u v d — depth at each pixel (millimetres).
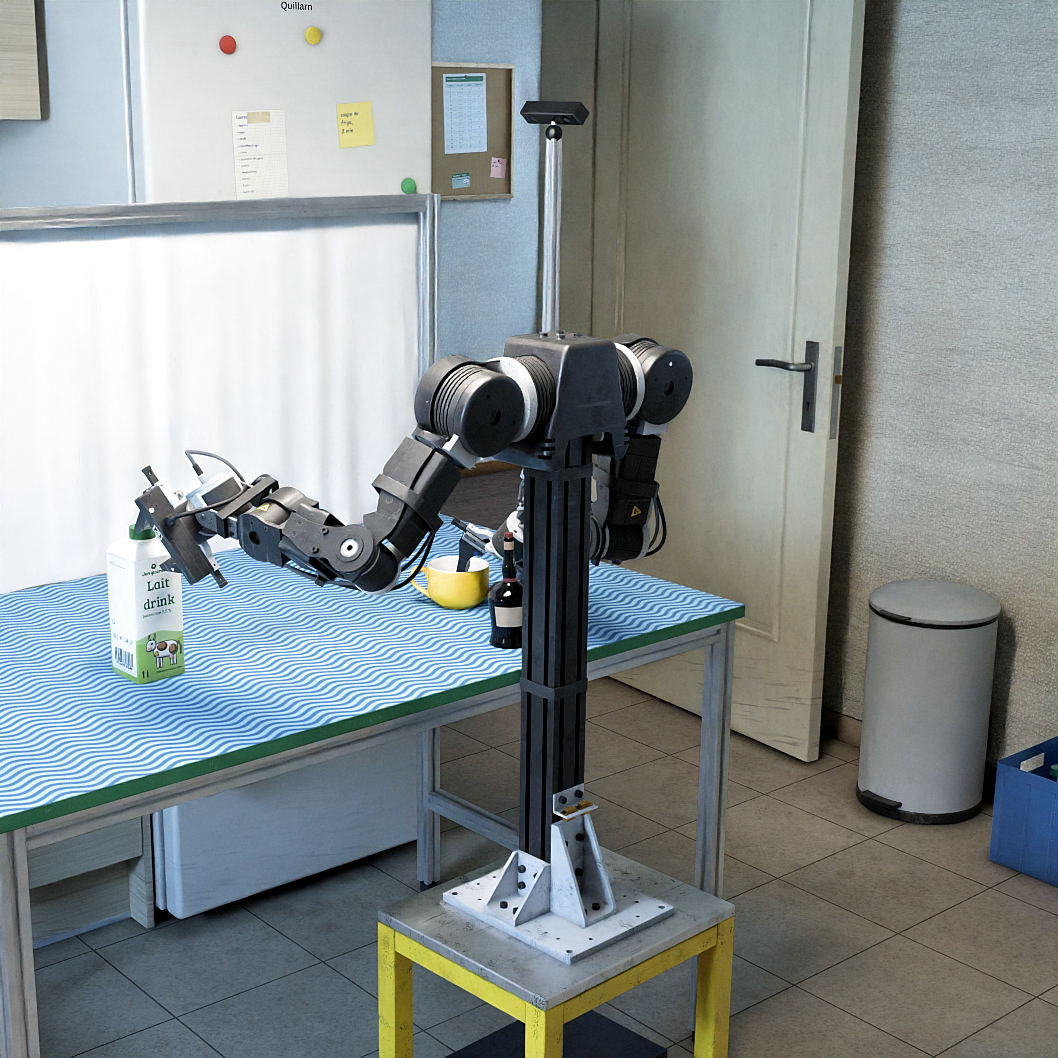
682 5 3959
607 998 2119
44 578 2674
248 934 3150
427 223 3005
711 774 2680
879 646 3652
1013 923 3237
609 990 2119
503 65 6601
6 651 2356
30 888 2983
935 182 3691
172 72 2759
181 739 2048
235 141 2859
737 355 3977
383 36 3013
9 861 1861
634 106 4143
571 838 2223
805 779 3905
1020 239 3553
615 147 4222
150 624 2223
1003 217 3576
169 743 2035
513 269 6867
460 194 6597
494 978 2092
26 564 2647
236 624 2490
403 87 3063
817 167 3692
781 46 3727
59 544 2676
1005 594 3720
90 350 2645
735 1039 2824
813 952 3115
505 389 1957
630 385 2114
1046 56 3442
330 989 2962
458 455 1953
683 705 4317
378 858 3470
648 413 2157
